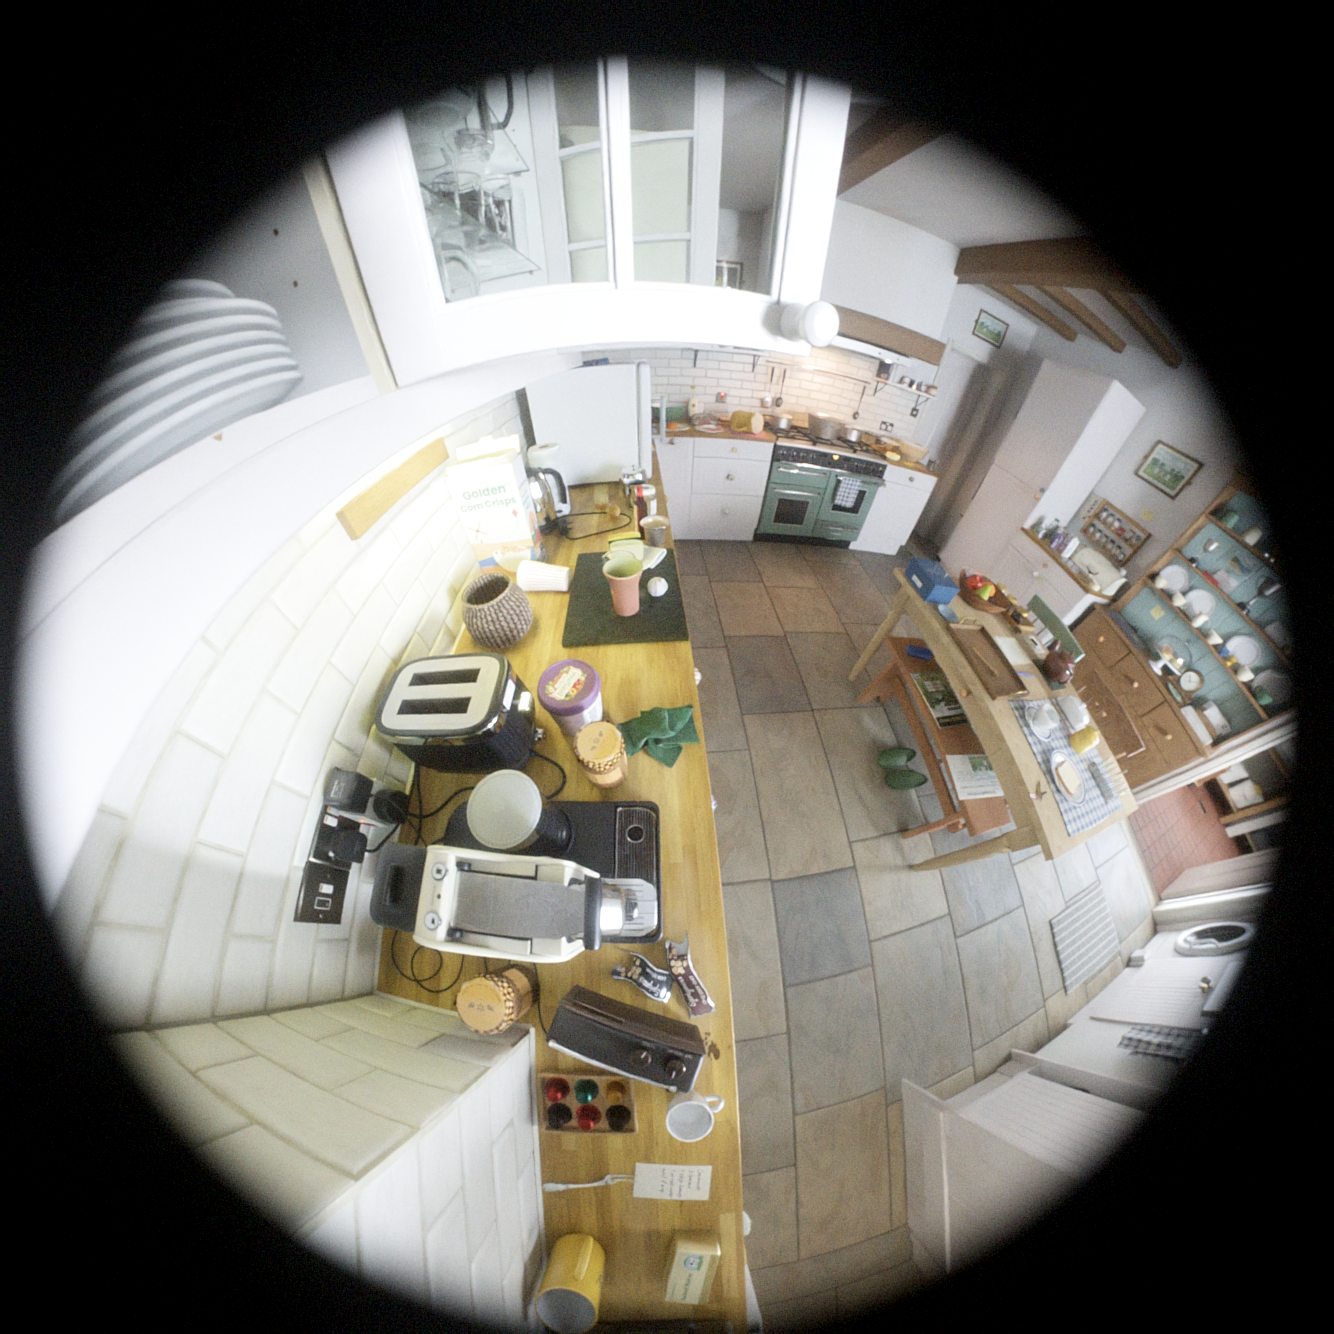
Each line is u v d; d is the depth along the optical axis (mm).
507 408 927
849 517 2336
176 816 142
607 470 1225
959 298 1021
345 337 110
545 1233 153
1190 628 655
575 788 563
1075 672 1365
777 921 1157
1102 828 543
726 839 1357
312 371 119
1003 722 784
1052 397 943
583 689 542
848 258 850
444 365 166
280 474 95
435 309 130
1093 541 1201
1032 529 1526
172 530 51
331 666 381
